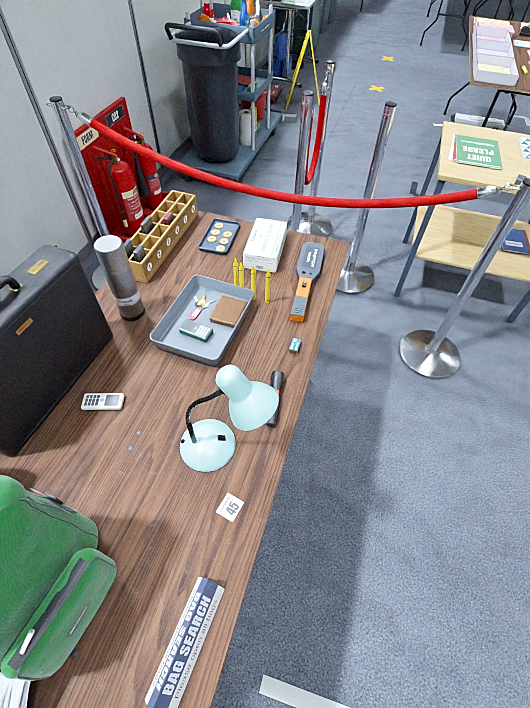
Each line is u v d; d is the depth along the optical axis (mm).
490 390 2022
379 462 1773
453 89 4449
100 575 699
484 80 2532
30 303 857
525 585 1494
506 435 1871
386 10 6415
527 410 1957
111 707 693
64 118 1694
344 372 2063
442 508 1659
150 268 1329
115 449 980
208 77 2479
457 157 1871
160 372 1122
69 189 2256
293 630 1390
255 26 2498
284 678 1310
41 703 693
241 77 3058
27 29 1764
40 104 1931
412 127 3828
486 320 2316
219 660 737
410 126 3840
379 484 1713
